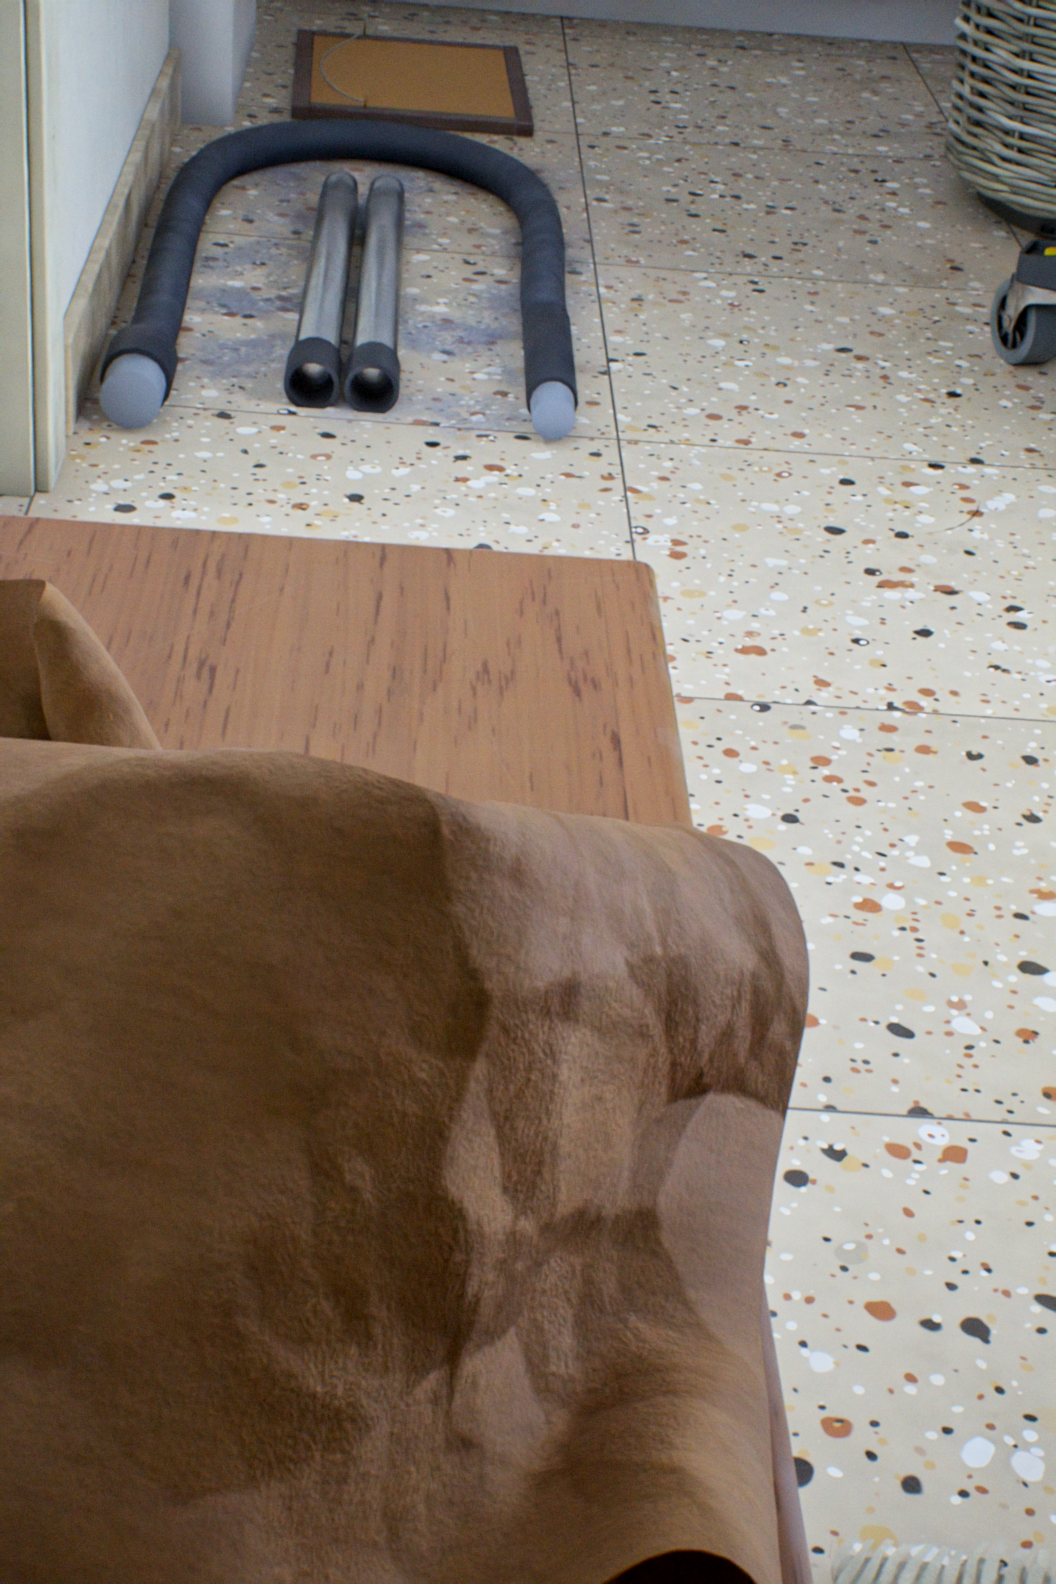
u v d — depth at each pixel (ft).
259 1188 0.969
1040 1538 3.109
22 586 1.145
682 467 5.969
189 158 7.754
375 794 0.994
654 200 7.804
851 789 4.681
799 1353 3.347
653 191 7.885
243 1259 0.964
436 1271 1.011
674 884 1.129
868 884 4.391
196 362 6.286
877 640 5.241
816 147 8.465
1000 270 7.470
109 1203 0.966
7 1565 0.939
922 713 4.972
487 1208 1.032
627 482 5.862
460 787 1.586
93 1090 0.978
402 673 1.714
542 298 6.571
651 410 6.272
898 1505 3.131
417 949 0.993
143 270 6.838
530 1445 1.078
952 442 6.249
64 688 1.091
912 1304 3.451
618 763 1.630
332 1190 0.978
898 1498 3.141
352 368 6.057
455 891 0.999
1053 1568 3.070
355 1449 0.992
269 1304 0.966
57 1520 0.941
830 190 8.047
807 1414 3.251
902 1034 4.004
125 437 5.834
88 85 6.067
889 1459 3.197
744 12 9.770
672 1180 1.164
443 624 1.785
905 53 9.680
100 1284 0.960
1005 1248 3.572
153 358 5.881
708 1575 1.042
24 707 1.187
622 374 6.474
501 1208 1.041
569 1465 1.055
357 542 1.893
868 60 9.544
